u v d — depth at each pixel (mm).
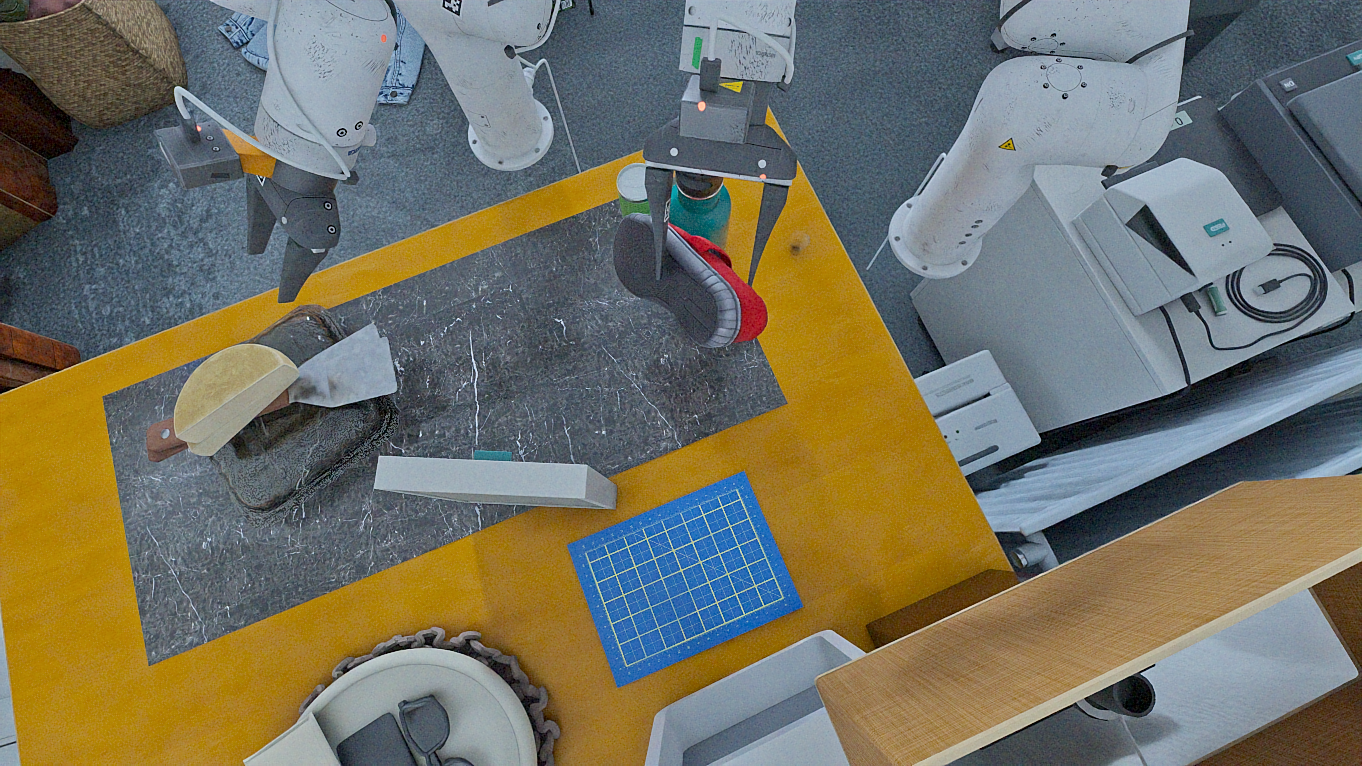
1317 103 916
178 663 743
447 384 823
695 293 495
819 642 716
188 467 803
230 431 715
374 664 687
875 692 388
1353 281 1012
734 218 874
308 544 774
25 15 1510
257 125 480
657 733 626
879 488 775
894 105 1764
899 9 1848
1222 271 814
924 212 772
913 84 1780
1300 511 382
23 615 761
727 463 788
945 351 1481
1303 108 919
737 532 763
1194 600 327
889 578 748
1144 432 1029
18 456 813
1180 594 342
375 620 750
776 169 451
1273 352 1555
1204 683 556
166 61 1757
